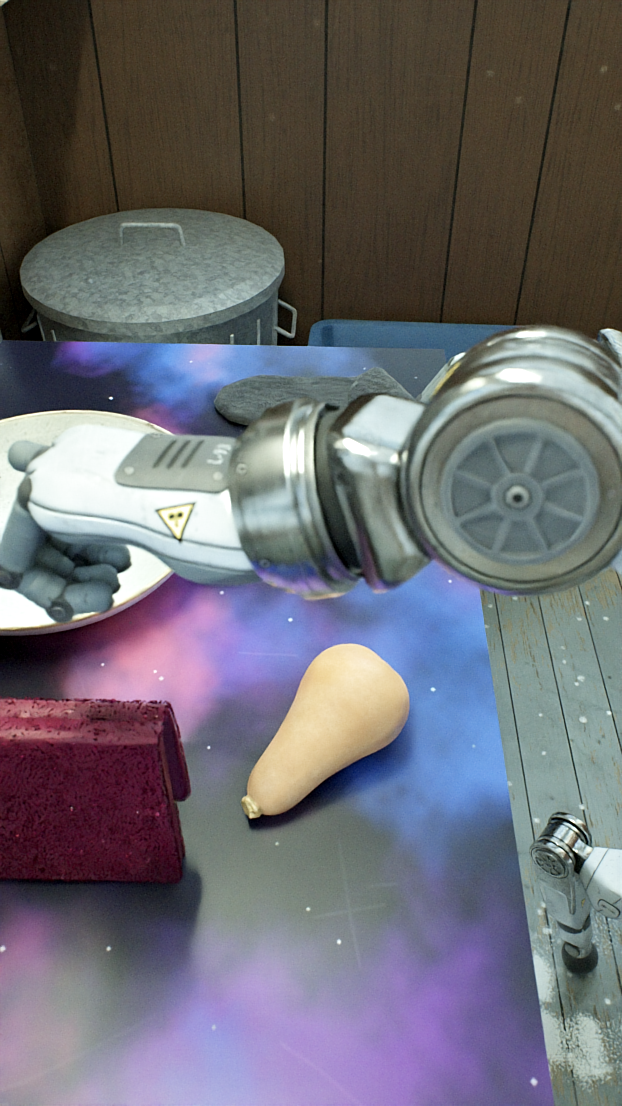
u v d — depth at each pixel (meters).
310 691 0.533
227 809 0.534
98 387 0.886
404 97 1.601
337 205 1.736
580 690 1.552
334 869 0.506
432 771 0.554
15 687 0.604
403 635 0.638
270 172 1.700
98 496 0.292
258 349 0.941
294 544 0.267
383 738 0.532
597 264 1.789
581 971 1.170
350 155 1.672
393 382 0.839
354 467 0.255
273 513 0.266
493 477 0.238
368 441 0.256
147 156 1.692
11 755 0.418
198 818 0.530
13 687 0.604
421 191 1.710
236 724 0.581
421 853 0.513
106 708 0.423
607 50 1.535
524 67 1.559
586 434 0.228
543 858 1.069
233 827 0.526
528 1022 0.445
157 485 0.289
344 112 1.623
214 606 0.660
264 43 1.554
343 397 0.856
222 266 1.499
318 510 0.265
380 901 0.492
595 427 0.227
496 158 1.663
